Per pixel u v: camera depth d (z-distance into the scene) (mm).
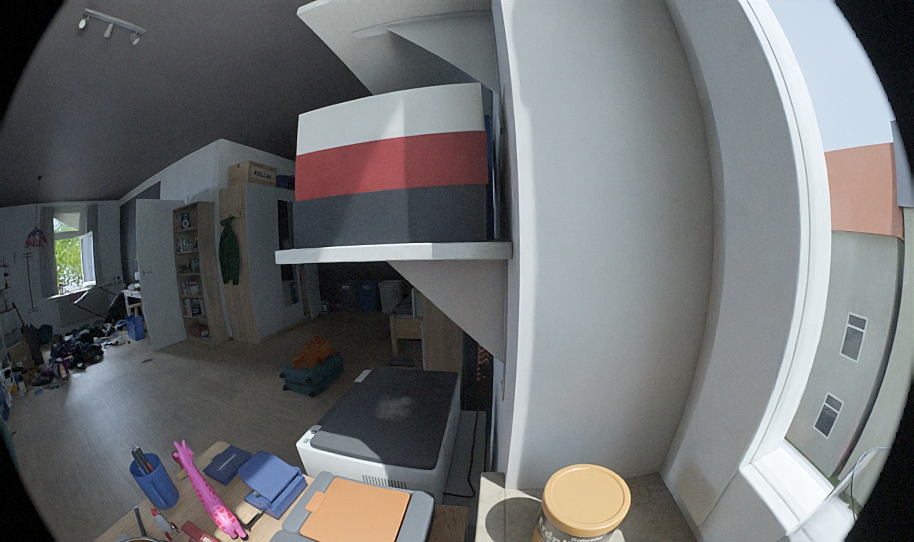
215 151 2670
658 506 184
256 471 361
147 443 940
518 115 207
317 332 3551
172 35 742
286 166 4106
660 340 216
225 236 2715
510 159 277
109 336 2336
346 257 311
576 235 216
